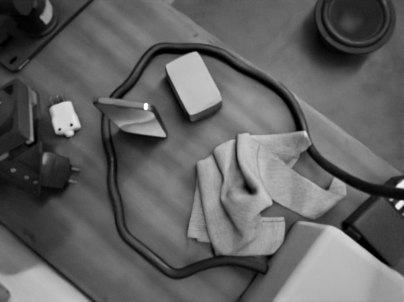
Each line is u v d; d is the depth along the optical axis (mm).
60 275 531
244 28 1491
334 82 1458
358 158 552
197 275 525
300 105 564
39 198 540
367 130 1430
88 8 586
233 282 524
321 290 379
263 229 529
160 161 549
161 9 587
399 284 381
